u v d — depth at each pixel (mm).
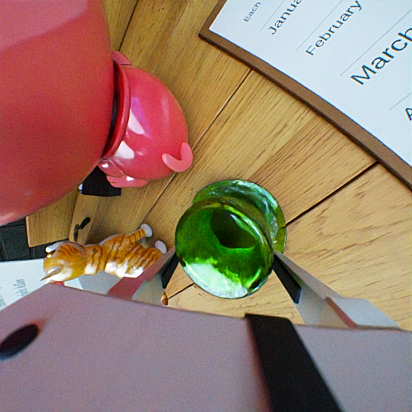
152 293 56
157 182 179
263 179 113
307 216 100
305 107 92
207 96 128
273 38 91
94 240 319
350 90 76
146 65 164
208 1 114
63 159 54
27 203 53
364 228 84
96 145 71
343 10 70
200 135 138
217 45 114
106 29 55
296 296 52
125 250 146
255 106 109
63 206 335
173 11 134
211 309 160
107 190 201
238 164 122
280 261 70
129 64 93
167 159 103
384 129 71
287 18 85
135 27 166
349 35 71
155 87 92
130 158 103
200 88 131
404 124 66
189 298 177
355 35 70
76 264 106
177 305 191
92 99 55
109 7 147
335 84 79
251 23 97
